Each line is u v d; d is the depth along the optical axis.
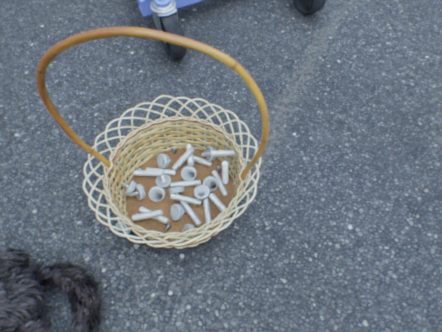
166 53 1.074
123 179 0.822
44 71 0.554
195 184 0.825
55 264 0.741
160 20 1.052
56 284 0.723
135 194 0.803
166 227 0.777
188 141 0.867
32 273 0.697
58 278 0.730
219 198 0.815
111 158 0.774
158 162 0.852
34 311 0.661
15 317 0.637
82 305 0.690
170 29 0.971
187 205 0.796
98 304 0.726
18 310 0.642
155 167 0.859
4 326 0.629
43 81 0.572
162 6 0.967
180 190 0.799
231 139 0.792
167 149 0.876
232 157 0.816
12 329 0.629
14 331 0.627
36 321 0.658
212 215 0.795
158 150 0.870
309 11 1.109
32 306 0.663
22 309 0.647
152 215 0.774
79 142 0.692
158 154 0.877
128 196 0.823
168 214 0.799
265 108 0.560
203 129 0.830
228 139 0.794
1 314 0.622
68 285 0.713
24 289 0.659
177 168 0.846
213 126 0.810
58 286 0.723
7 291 0.649
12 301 0.640
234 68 0.503
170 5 0.973
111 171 0.777
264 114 0.568
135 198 0.820
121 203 0.791
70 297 0.714
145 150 0.885
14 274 0.675
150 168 0.846
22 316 0.646
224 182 0.828
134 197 0.821
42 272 0.716
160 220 0.783
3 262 0.700
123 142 0.792
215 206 0.805
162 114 0.816
